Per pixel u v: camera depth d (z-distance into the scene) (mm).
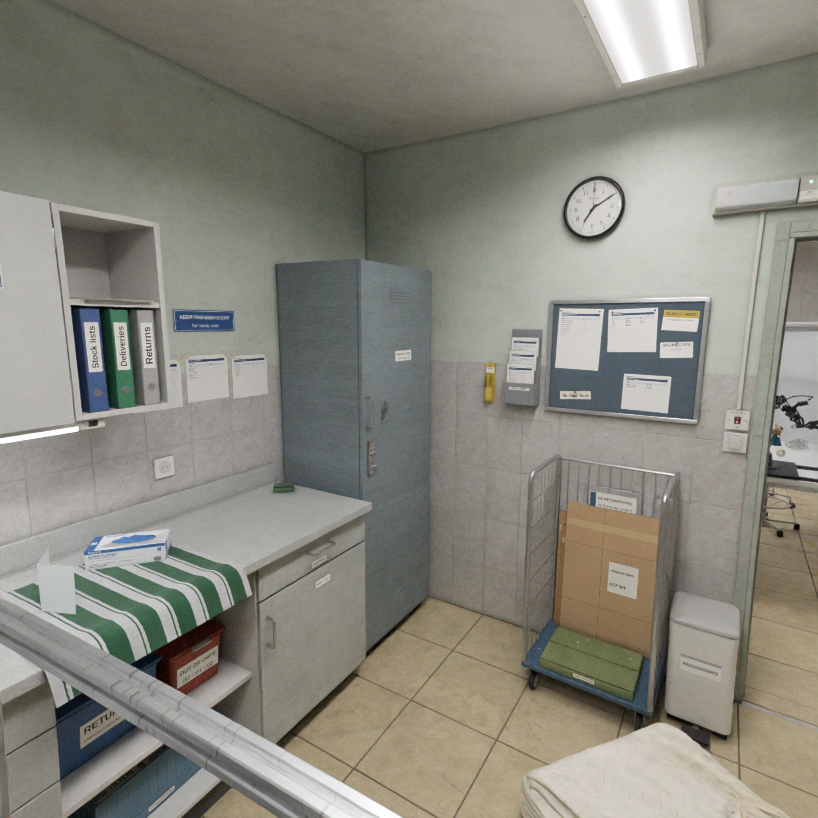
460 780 2000
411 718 2294
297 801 281
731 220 2198
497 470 2911
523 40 1864
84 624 1433
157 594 1574
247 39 1874
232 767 307
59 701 1262
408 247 3017
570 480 2700
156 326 1787
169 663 1779
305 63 2033
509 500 2897
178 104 2085
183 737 329
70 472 1859
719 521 2371
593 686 2301
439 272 2934
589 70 2084
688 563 2464
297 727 2246
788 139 2075
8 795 526
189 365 2213
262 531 2046
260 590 1887
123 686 365
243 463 2510
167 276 2099
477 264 2808
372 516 2561
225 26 1799
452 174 2815
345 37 1848
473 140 2729
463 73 2101
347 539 2305
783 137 2081
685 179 2263
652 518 2438
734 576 2372
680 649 2214
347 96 2317
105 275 1882
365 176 3106
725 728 2171
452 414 3013
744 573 2339
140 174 1979
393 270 2525
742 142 2148
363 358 2381
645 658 2500
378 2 1651
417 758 2093
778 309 2146
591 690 2292
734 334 2244
